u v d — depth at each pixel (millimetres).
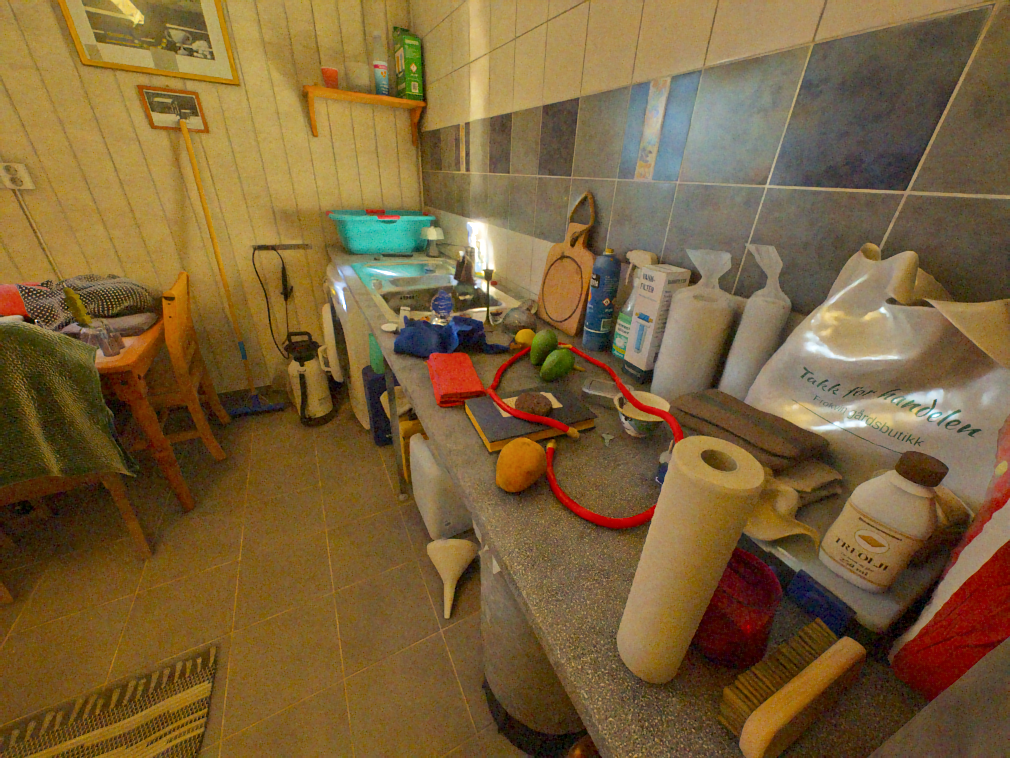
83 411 1118
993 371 408
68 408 1116
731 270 771
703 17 730
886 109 537
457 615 1313
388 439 2088
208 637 1214
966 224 492
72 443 1153
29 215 1694
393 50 2053
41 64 1546
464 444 675
